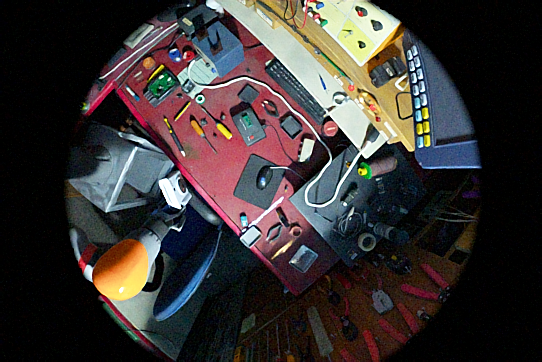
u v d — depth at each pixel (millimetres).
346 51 443
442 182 861
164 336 957
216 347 814
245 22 585
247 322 906
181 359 928
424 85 273
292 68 597
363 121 613
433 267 481
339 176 727
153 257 470
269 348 675
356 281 678
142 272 412
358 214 728
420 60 267
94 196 926
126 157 931
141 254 428
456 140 223
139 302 1014
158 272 1040
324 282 810
